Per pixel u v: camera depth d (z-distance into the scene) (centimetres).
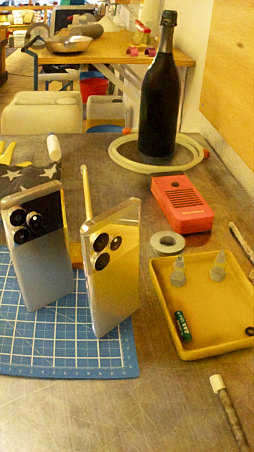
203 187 71.0
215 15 82.2
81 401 28.0
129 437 25.5
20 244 32.1
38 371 29.6
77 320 37.3
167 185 63.6
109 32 150.6
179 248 51.1
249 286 45.1
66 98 113.2
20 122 98.4
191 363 35.1
